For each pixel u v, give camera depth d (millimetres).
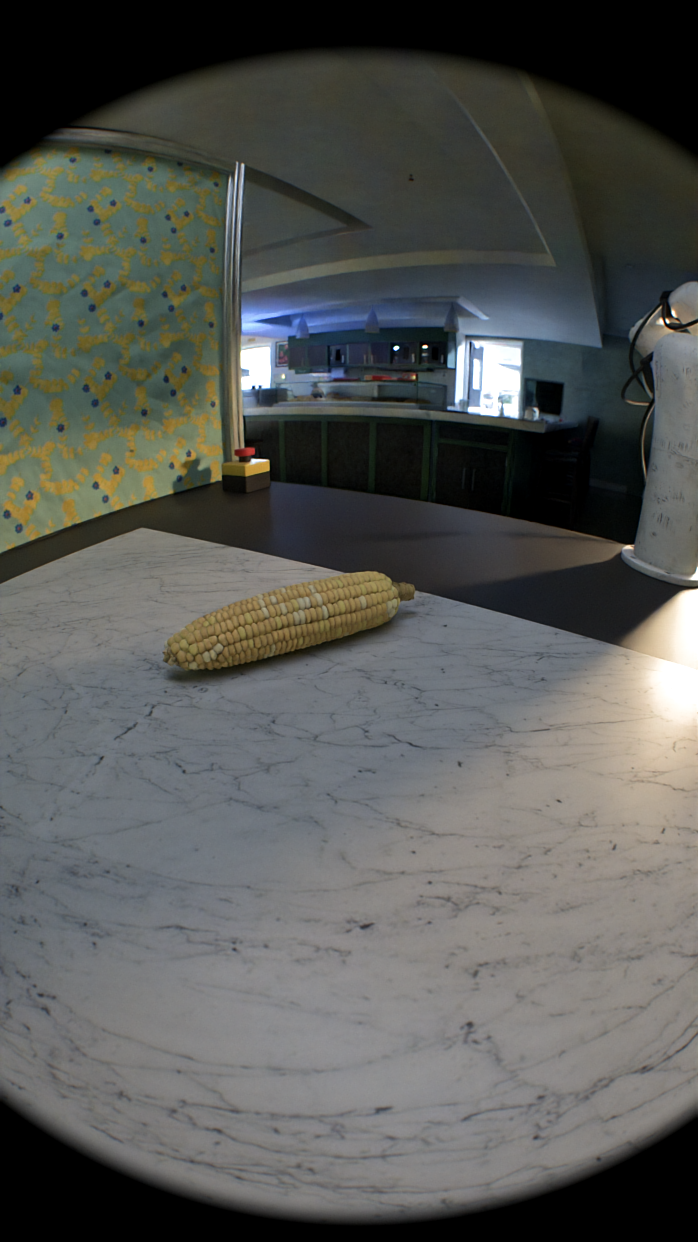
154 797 209
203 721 263
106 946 136
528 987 129
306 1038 115
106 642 341
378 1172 68
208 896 164
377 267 2900
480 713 274
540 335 5235
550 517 4152
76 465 636
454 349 5894
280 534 588
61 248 436
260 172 1478
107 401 643
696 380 374
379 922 158
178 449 810
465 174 1343
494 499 3481
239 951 144
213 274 708
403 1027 119
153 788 214
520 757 240
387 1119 87
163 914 154
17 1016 96
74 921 142
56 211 385
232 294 739
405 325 5689
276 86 667
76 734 244
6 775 207
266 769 232
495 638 355
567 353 5477
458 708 279
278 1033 116
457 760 239
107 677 298
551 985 128
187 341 731
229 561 498
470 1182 61
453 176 1395
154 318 650
